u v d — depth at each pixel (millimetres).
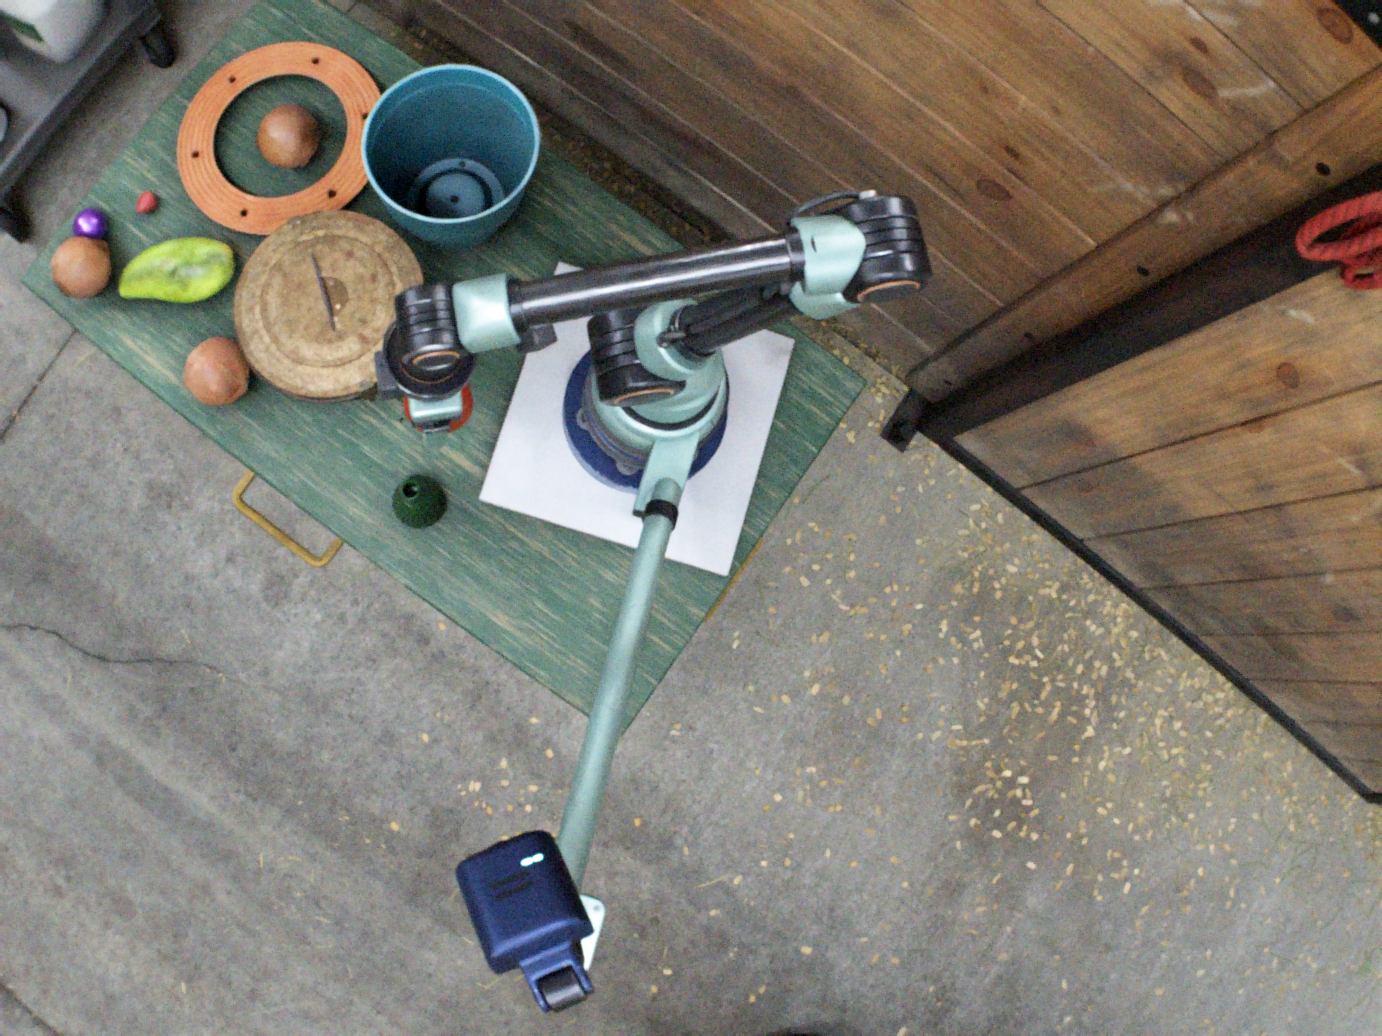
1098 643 1889
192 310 1140
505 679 1701
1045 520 1805
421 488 1087
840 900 1761
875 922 1768
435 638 1688
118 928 1540
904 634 1822
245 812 1604
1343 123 781
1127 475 1487
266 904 1594
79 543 1594
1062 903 1831
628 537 1190
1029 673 1859
